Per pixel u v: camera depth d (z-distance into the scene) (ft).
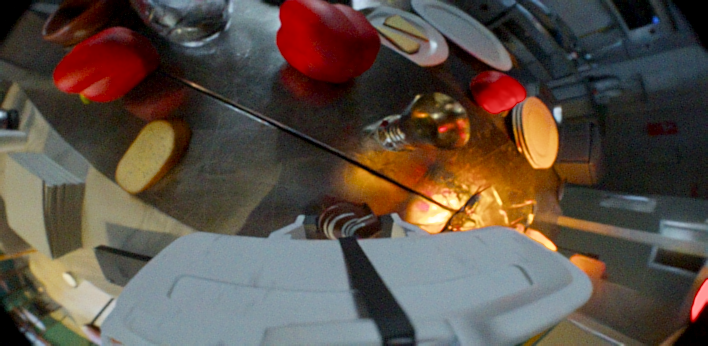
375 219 0.366
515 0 1.391
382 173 0.557
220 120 0.426
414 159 0.582
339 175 0.523
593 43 1.660
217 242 0.246
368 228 0.354
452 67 0.789
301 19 0.253
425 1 0.681
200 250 0.216
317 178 0.508
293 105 0.477
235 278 0.172
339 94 0.507
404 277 0.189
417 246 0.258
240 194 0.455
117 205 0.335
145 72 0.275
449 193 0.630
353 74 0.443
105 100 0.244
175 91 0.374
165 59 0.343
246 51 0.419
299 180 0.496
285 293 0.165
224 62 0.406
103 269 0.255
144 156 0.328
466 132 0.391
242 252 0.230
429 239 0.275
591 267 0.639
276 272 0.195
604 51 1.601
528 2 1.330
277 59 0.449
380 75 0.536
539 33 2.533
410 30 0.664
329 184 0.517
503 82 0.626
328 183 0.517
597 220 1.935
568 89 3.598
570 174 1.054
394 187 0.569
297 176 0.494
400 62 0.552
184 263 0.178
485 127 0.671
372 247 0.261
